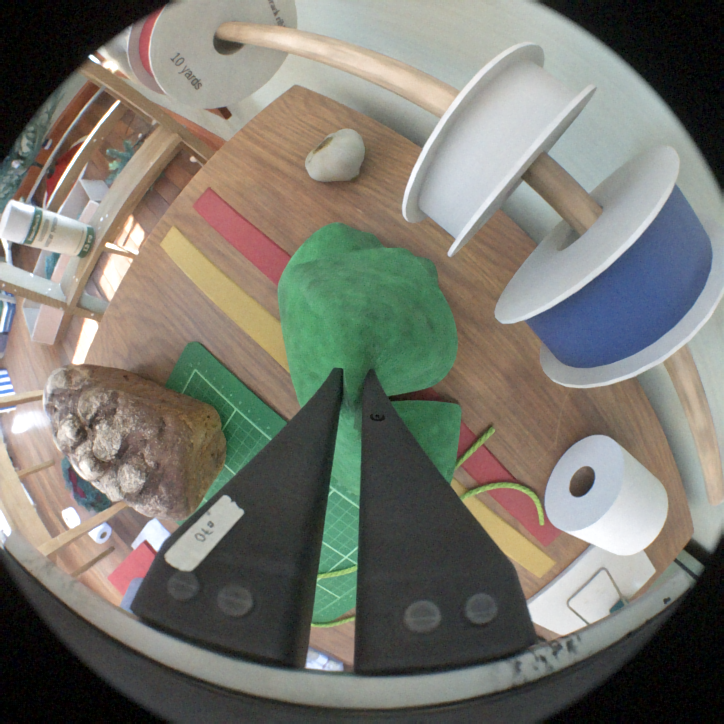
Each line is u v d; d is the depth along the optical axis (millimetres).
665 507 114
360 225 198
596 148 95
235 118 473
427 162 55
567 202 57
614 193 51
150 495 130
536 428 192
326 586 217
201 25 55
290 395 211
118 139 1004
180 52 62
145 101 249
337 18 112
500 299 97
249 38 64
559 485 174
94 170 1034
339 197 198
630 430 181
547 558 195
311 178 199
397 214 194
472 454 199
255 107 364
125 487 119
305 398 172
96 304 474
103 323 231
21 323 1190
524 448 194
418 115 187
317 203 200
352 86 197
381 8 89
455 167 54
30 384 1196
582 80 64
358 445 101
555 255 71
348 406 89
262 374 212
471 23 73
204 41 65
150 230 993
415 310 115
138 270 222
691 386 52
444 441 191
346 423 92
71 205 851
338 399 80
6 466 510
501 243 187
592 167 109
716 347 92
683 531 169
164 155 349
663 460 175
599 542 131
